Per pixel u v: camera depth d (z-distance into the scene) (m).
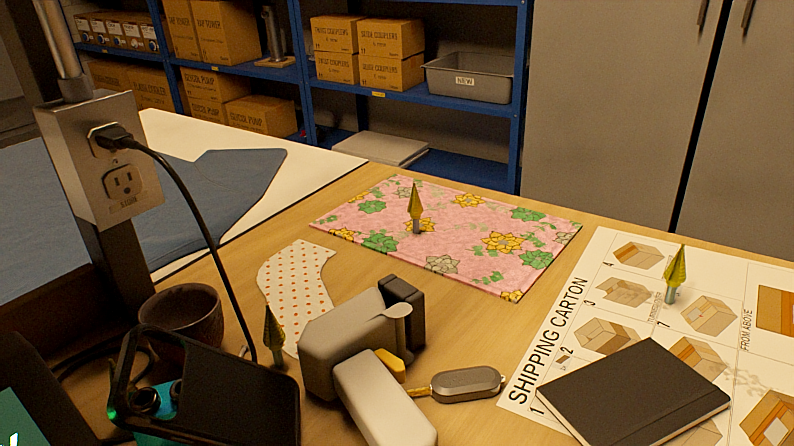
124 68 3.947
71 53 0.454
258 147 1.061
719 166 1.753
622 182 1.962
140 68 3.894
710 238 1.870
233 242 0.747
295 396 0.469
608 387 0.476
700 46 1.636
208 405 0.398
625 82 1.805
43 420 0.368
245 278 0.670
